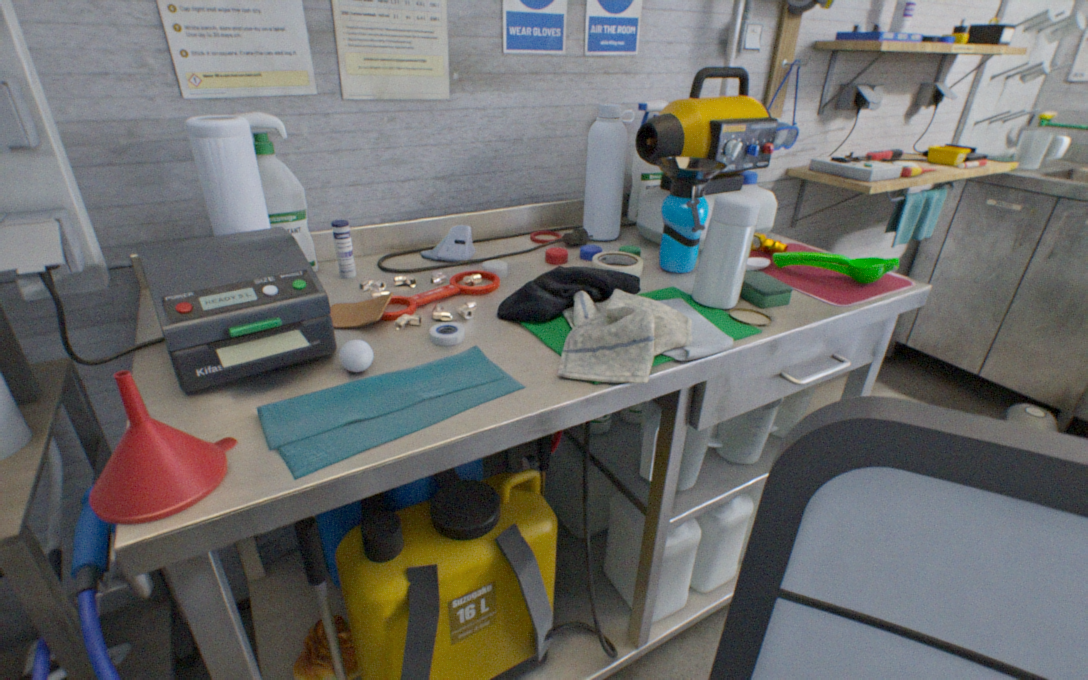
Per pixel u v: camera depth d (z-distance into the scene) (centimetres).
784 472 34.9
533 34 116.7
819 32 157.8
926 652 35.3
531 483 99.8
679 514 105.0
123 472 51.1
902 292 104.3
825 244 202.7
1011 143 238.2
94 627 58.4
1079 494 29.7
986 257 214.5
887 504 34.3
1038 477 30.3
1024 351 210.6
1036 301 204.1
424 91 110.4
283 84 98.0
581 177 137.7
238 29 91.7
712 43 140.8
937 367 257.9
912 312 242.7
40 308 94.0
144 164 93.0
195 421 64.5
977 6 189.6
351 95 104.2
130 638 111.2
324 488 56.8
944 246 226.1
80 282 75.2
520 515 95.1
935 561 33.9
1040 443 30.9
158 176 94.7
